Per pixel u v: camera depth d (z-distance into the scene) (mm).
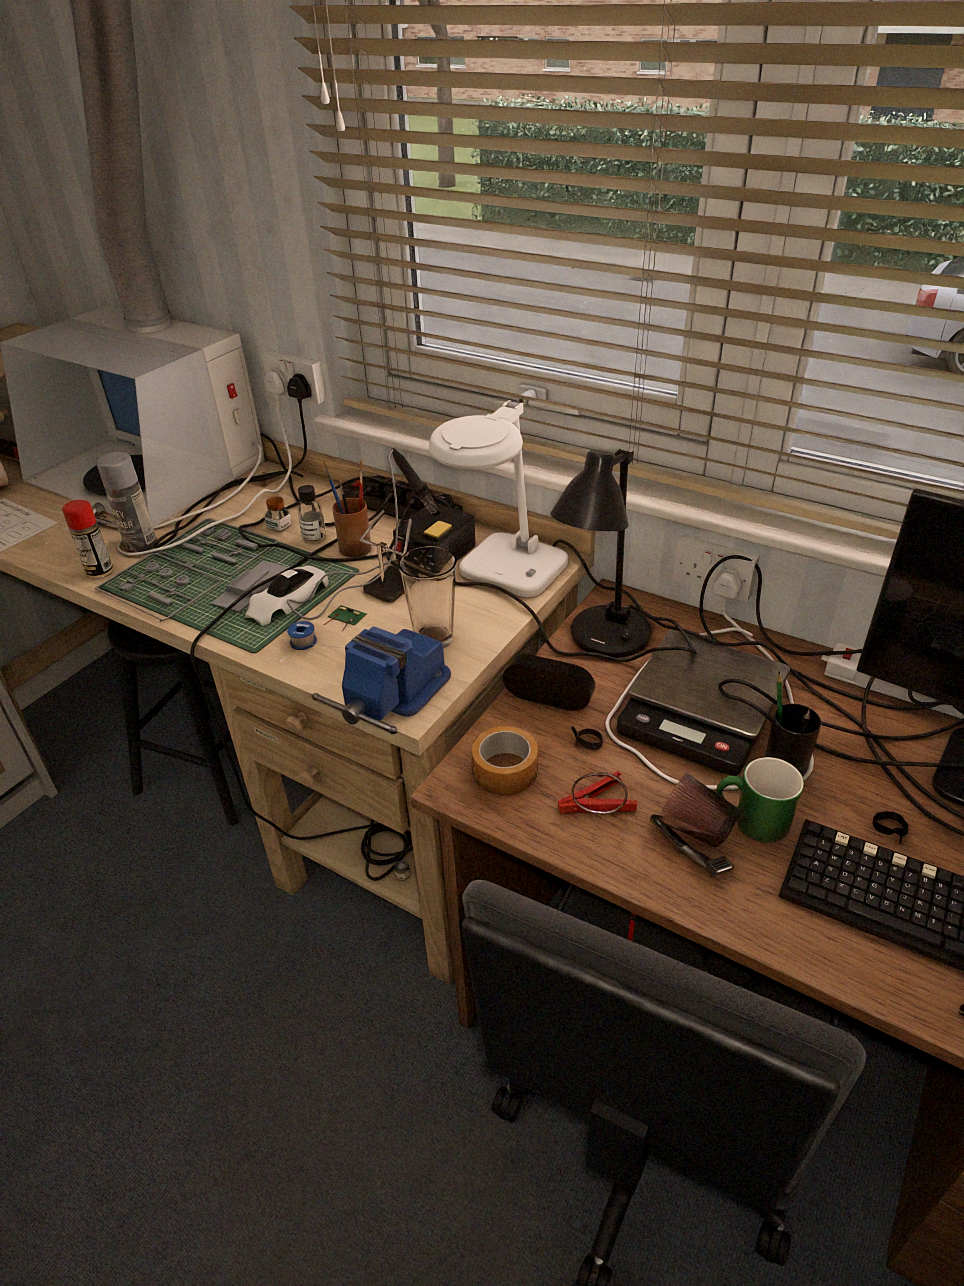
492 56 1372
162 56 1639
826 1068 818
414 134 1481
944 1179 1225
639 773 1349
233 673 1579
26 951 1969
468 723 1690
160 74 1665
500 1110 1630
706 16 1181
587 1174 1577
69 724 2555
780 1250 1438
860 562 1424
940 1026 1022
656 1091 978
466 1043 1773
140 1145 1638
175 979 1904
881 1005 1044
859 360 1305
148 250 1844
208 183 1750
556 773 1354
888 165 1146
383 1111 1673
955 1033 1015
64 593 1713
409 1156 1609
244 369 1946
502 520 1802
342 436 1947
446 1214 1534
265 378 1897
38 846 2203
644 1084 981
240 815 2264
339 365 1886
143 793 2334
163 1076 1738
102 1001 1868
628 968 884
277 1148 1627
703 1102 937
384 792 1527
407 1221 1527
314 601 1626
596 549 1741
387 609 1605
